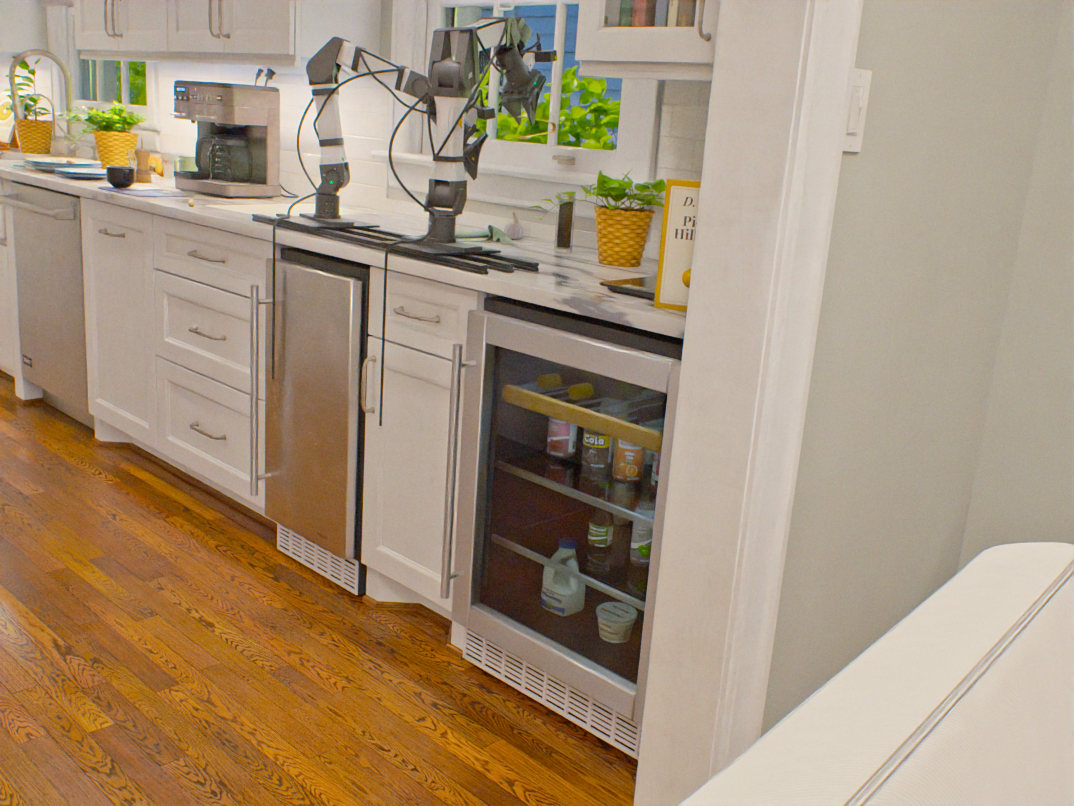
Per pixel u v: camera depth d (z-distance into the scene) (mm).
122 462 3636
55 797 1907
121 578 2776
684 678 1665
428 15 3208
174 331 3260
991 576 681
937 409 1974
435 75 2330
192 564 2889
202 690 2283
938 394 1961
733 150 1473
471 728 2215
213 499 3364
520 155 3019
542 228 2945
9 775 1958
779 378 1501
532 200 2946
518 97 2610
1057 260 2024
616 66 2313
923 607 652
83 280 3662
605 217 2470
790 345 1506
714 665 1620
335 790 1983
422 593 2543
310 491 2754
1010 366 2112
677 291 1951
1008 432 2133
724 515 1568
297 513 2814
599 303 1986
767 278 1463
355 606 2716
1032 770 581
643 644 2012
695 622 1634
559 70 2891
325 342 2615
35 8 4981
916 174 1695
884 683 533
